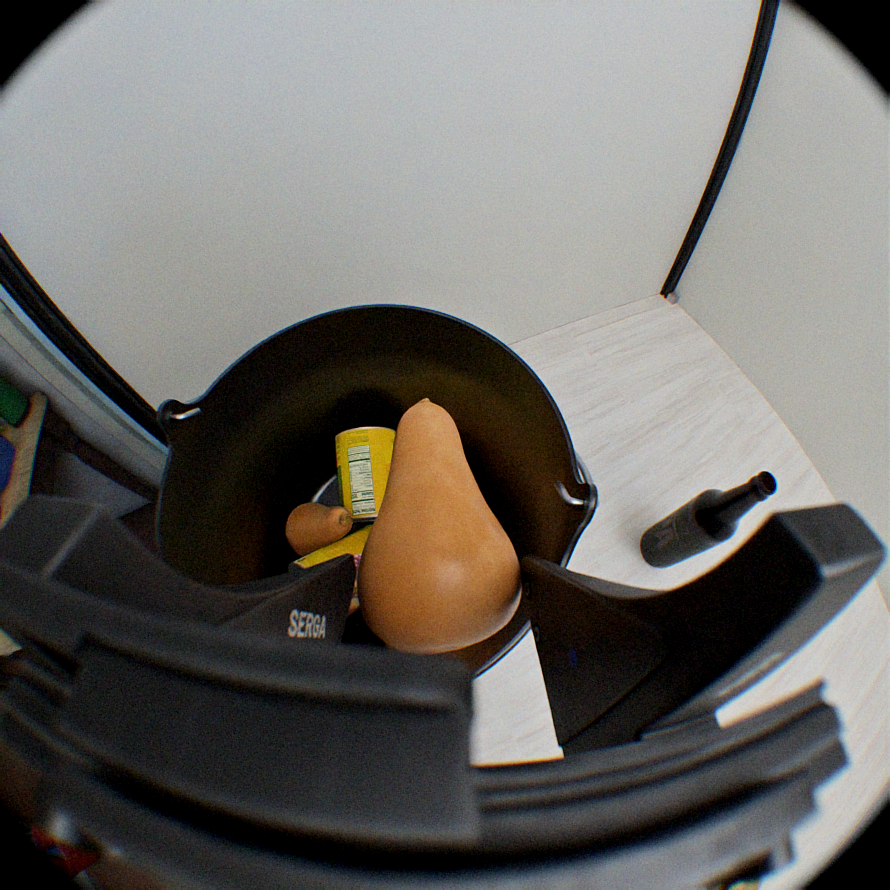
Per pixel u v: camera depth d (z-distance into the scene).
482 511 0.140
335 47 0.168
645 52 0.222
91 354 0.260
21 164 0.101
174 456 0.272
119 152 0.153
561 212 0.405
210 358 0.358
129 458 1.057
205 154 0.196
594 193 0.394
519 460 0.346
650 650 0.051
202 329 0.325
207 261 0.272
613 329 0.618
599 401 0.544
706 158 0.385
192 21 0.101
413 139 0.265
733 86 0.265
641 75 0.250
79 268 0.200
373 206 0.309
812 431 0.458
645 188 0.412
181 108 0.155
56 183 0.135
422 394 0.410
